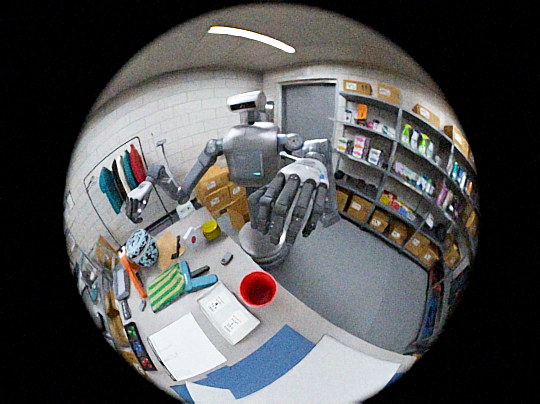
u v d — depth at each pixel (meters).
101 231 0.792
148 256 0.362
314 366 0.168
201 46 0.405
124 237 1.293
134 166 0.880
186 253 0.492
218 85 1.445
